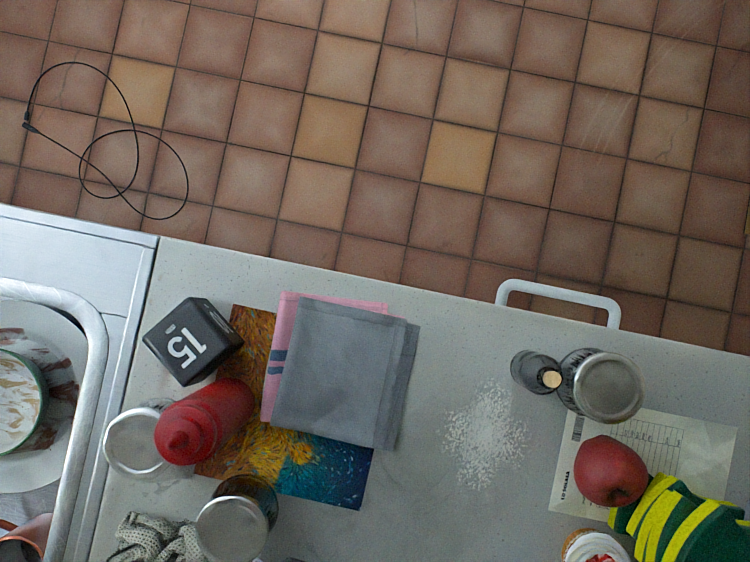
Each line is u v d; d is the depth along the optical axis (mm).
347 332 689
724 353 703
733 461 699
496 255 1607
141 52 1624
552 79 1621
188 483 699
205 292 705
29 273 712
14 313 856
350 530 697
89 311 709
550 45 1624
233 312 703
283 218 1611
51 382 868
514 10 1626
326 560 696
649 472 698
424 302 705
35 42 1625
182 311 639
